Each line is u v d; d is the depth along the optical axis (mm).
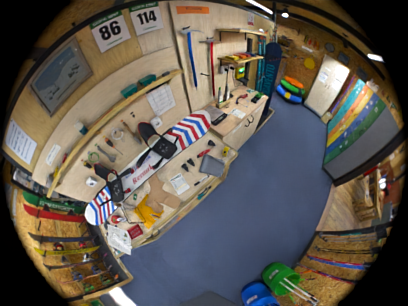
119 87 501
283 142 1932
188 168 896
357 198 890
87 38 151
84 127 420
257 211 1415
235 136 1286
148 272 994
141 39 386
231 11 457
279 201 1426
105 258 979
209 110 1122
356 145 664
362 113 496
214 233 1331
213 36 630
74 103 334
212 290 831
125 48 367
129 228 669
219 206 1514
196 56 709
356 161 723
